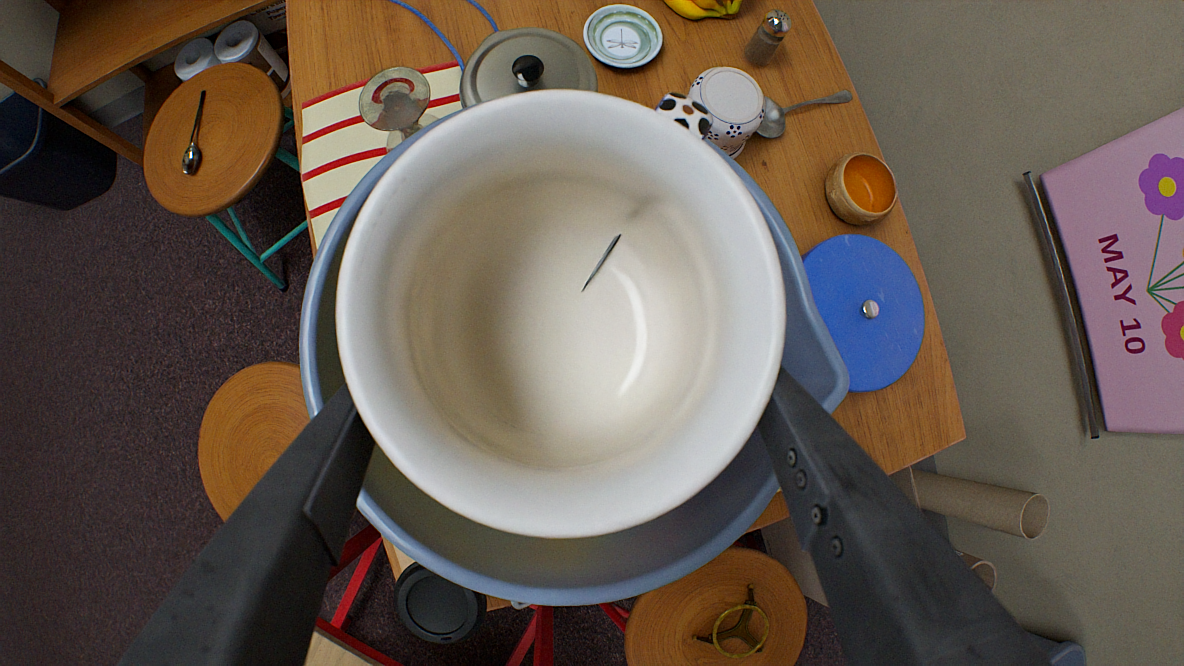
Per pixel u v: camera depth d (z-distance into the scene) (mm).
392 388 102
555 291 183
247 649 56
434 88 596
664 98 127
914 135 1050
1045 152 725
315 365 284
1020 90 732
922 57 939
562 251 183
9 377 1180
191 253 1278
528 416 178
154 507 1194
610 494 104
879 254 539
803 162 622
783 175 618
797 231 612
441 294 169
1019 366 915
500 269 181
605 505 102
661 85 619
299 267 1299
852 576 73
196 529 1201
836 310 527
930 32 889
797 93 633
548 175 135
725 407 107
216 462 793
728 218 109
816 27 648
